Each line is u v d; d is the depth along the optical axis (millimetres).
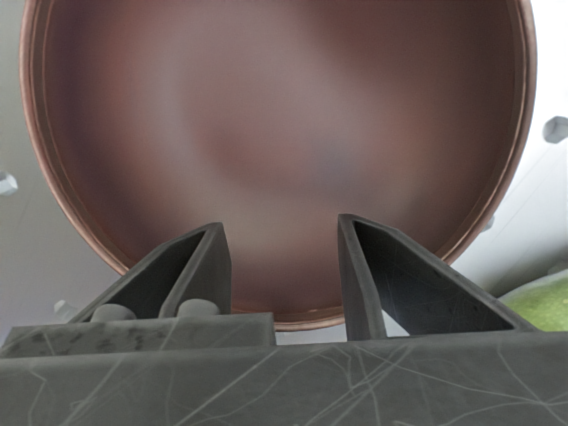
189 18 165
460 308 75
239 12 166
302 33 169
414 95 171
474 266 213
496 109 145
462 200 156
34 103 133
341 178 188
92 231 148
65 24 138
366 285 63
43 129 137
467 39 148
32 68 129
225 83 176
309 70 173
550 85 183
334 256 183
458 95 159
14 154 196
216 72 174
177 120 180
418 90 169
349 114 179
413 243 81
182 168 184
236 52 171
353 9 164
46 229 209
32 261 215
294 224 191
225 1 164
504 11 129
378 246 89
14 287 220
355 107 178
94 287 220
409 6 156
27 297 222
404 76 170
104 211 159
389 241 84
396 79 172
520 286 203
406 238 82
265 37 169
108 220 159
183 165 184
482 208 144
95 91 158
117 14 152
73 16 139
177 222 181
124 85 166
